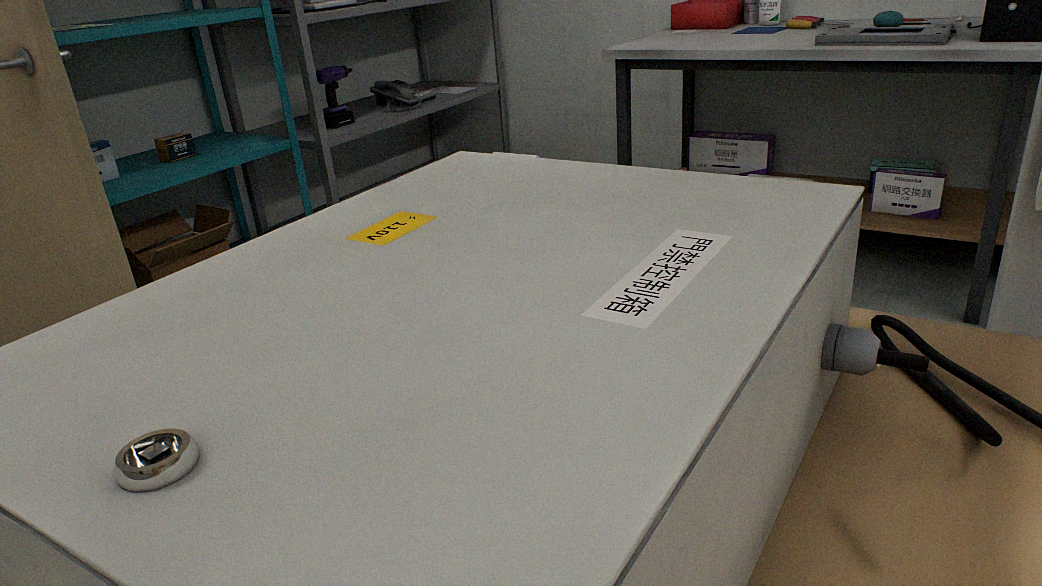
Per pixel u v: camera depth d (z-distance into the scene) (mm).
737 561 308
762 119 3014
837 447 418
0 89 1580
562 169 517
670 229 396
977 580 327
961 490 379
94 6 2403
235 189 2923
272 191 3123
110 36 2033
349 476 228
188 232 2825
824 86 2838
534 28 3406
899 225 2398
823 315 388
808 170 2996
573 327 305
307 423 256
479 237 408
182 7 2654
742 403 268
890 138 2786
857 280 2549
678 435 234
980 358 489
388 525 207
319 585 189
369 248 406
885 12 2382
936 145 2713
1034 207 522
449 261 380
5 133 1645
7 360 318
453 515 209
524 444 236
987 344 504
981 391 444
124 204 2597
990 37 2000
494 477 222
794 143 2983
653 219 412
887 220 2446
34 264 1835
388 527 206
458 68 3724
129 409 274
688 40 2516
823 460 408
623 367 273
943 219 2416
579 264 363
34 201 1704
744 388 267
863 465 402
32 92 1520
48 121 1534
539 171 517
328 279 371
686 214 415
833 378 461
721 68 2330
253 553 201
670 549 222
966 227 2340
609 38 3229
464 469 227
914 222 2412
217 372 294
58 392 289
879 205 2511
